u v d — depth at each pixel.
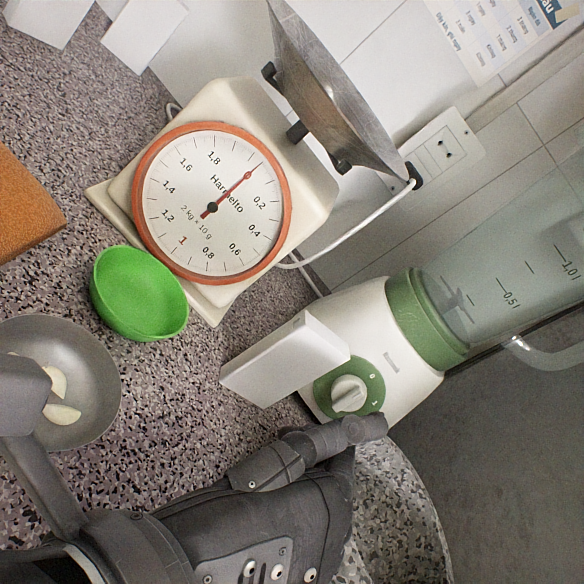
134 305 0.378
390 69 0.590
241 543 0.159
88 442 0.261
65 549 0.132
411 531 0.346
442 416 0.640
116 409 0.287
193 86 0.663
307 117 0.381
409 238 0.675
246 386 0.420
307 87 0.350
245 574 0.156
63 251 0.360
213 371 0.420
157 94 0.636
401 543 0.346
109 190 0.419
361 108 0.507
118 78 0.575
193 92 0.666
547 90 0.557
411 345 0.456
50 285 0.334
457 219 0.647
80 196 0.408
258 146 0.385
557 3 0.520
